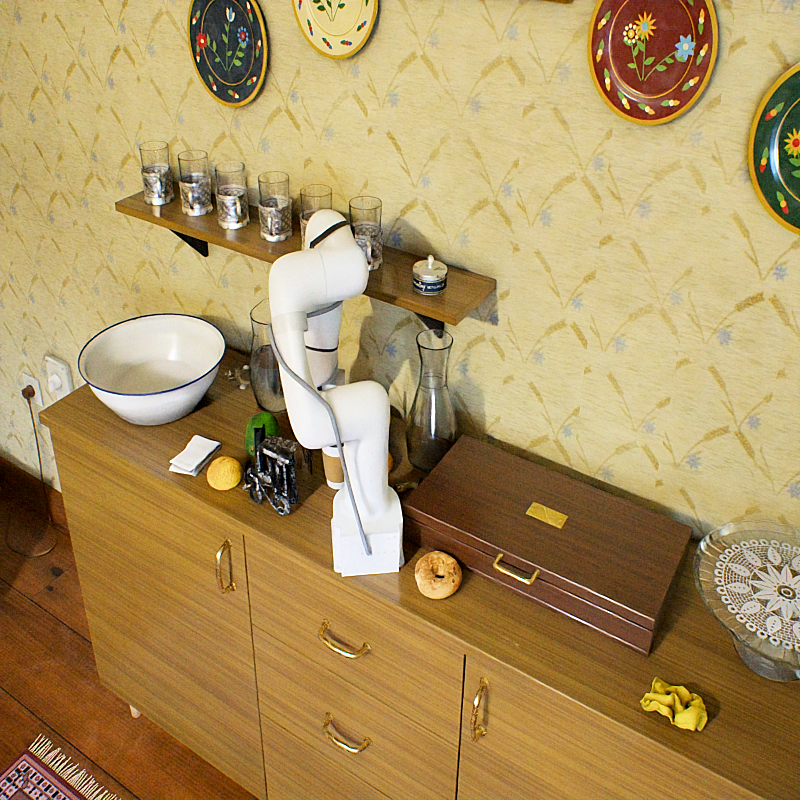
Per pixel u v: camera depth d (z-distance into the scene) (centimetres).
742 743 122.2
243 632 173.8
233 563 166.6
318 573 150.8
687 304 143.7
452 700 145.3
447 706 146.6
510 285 161.4
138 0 187.0
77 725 229.0
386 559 147.4
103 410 186.8
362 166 170.2
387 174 167.6
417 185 164.7
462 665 140.6
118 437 178.9
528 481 158.1
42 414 185.0
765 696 129.0
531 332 162.7
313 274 136.0
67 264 238.4
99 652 215.2
